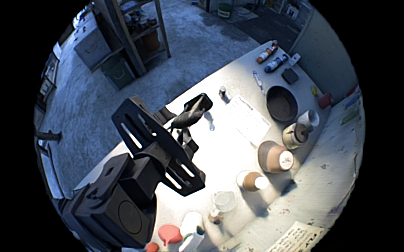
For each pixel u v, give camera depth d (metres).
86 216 0.055
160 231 0.445
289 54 0.742
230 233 0.462
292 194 0.419
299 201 0.345
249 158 0.550
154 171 0.135
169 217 0.483
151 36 1.394
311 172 0.418
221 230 0.467
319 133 0.577
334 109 0.567
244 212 0.488
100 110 1.584
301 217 0.267
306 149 0.555
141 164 0.124
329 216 0.156
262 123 0.588
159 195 0.509
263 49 0.721
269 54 0.673
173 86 1.661
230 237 0.456
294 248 0.170
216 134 0.577
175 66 1.748
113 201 0.072
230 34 1.953
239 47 1.864
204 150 0.560
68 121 1.545
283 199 0.444
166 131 0.163
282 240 0.242
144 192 0.110
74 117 1.562
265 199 0.500
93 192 0.069
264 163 0.497
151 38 1.419
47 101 1.690
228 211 0.491
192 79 1.688
